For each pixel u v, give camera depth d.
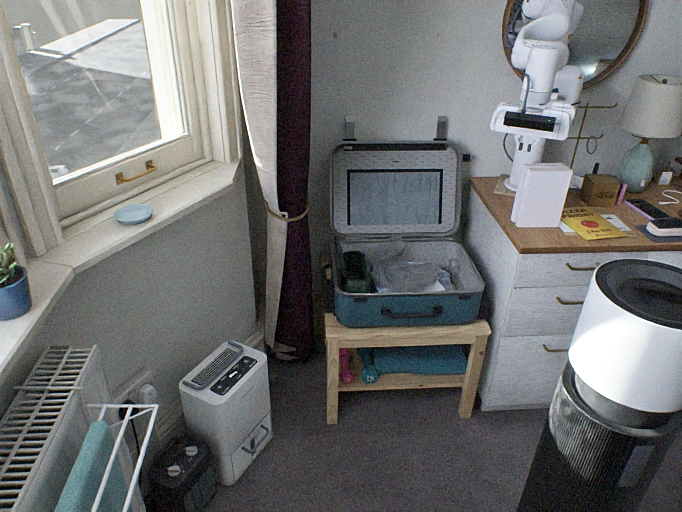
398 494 1.650
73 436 1.001
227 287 1.761
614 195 1.735
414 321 1.676
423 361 1.905
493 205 1.755
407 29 1.710
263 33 1.046
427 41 1.734
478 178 1.956
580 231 1.592
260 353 1.646
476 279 1.727
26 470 0.911
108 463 0.920
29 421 0.935
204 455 1.507
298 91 1.213
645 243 1.548
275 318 1.868
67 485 0.874
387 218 1.919
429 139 1.912
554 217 1.611
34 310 0.936
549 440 1.165
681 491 1.675
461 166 1.881
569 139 1.951
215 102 1.488
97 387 1.119
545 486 1.196
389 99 1.825
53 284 1.008
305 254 1.770
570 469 1.111
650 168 1.814
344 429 1.868
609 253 1.560
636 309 0.910
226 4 1.381
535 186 1.551
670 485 1.693
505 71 1.803
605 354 0.959
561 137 1.353
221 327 1.793
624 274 1.023
